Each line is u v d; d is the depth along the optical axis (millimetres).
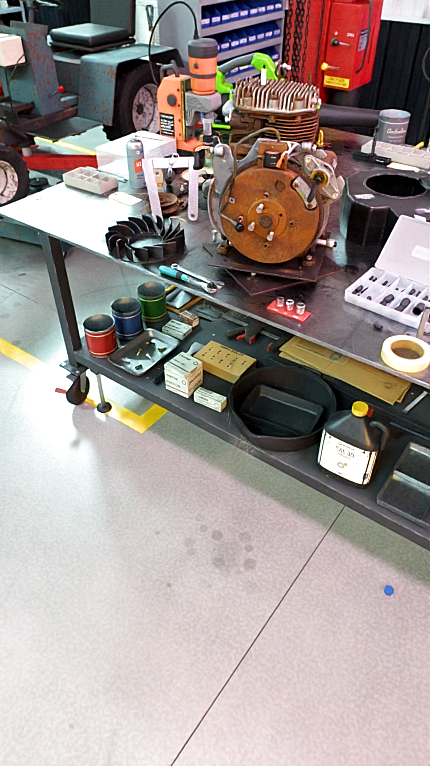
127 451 2257
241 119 1369
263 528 1981
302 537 1953
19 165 2943
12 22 3229
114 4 3520
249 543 1934
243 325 2408
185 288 1529
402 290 1493
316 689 1575
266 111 1334
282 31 4362
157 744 1471
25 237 3476
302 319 1396
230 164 1434
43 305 3077
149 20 5022
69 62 3377
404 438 1919
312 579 1832
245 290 1511
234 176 1361
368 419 1636
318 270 1518
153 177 1805
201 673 1607
